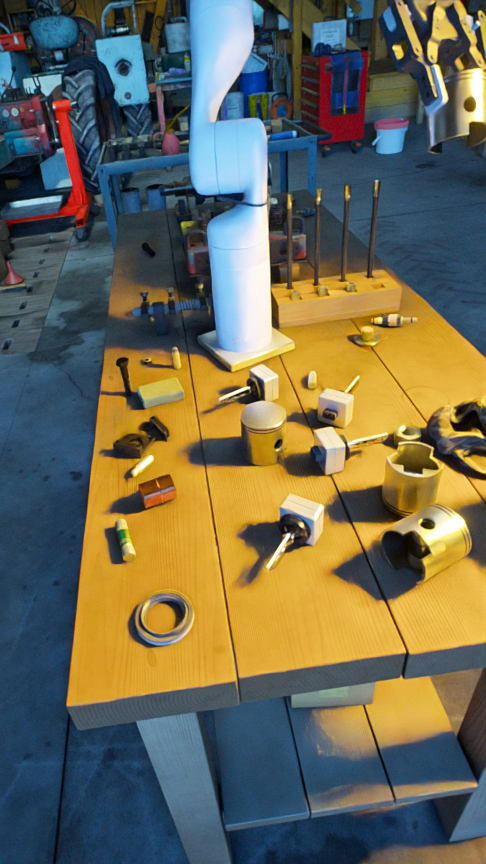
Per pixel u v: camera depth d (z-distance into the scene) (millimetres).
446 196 4051
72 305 3143
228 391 814
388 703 909
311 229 1367
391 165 4969
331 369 833
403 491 558
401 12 521
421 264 3085
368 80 6545
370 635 477
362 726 885
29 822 1077
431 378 785
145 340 976
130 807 1079
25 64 5950
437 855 969
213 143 703
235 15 730
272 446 654
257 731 896
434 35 530
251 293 817
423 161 4963
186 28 5797
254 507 616
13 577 1578
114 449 718
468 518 571
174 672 469
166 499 626
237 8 733
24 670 1340
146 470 688
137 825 1054
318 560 548
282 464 670
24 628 1436
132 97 5489
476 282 2823
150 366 899
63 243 4122
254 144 697
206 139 705
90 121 4362
